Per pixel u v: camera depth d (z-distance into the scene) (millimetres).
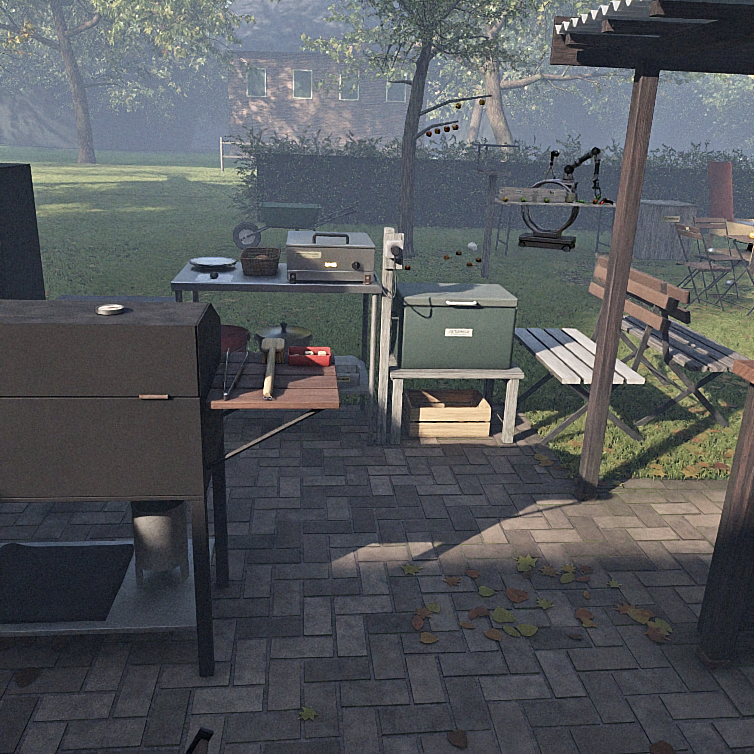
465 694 2084
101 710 1975
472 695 2081
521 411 4290
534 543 2889
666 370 5109
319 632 2315
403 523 2996
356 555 2757
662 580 2669
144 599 2155
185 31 23090
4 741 1862
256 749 1869
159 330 1760
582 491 3236
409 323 3605
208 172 26821
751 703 2089
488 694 2087
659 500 3273
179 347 1779
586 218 13261
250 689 2069
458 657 2228
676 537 2966
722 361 3860
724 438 3995
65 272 7668
